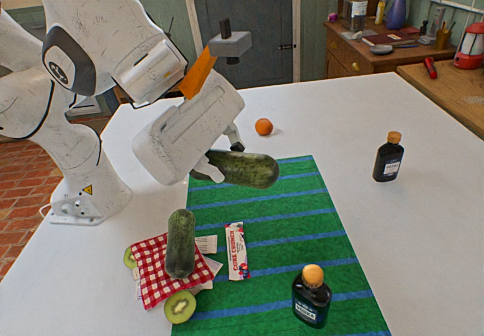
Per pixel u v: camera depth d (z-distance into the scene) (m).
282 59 2.883
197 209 0.745
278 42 2.777
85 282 0.613
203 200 0.769
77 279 0.620
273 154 0.905
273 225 0.677
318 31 2.722
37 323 0.553
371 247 0.607
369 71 1.514
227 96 0.435
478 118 0.960
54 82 0.573
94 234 0.719
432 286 0.528
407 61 1.429
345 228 0.653
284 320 0.505
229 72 2.942
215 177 0.396
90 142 0.672
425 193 0.710
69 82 0.378
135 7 0.330
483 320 0.476
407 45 1.544
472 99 1.061
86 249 0.683
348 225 0.659
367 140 0.912
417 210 0.671
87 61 0.347
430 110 1.015
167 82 0.351
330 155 0.871
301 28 2.699
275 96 1.234
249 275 0.572
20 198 2.166
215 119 0.402
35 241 0.721
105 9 0.309
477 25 1.184
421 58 1.422
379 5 1.860
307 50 2.829
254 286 0.562
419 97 1.098
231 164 0.406
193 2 2.521
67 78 0.374
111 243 0.690
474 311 0.488
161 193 0.815
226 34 0.288
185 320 0.505
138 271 0.541
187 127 0.366
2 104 0.500
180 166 0.337
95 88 0.393
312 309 0.445
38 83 0.551
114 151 1.020
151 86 0.309
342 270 0.568
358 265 0.573
